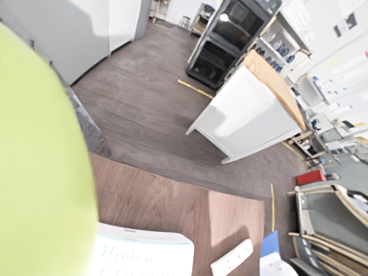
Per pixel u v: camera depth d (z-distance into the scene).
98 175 0.225
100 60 1.292
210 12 2.769
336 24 1.088
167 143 1.169
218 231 0.272
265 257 0.323
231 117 0.863
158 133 1.177
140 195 0.243
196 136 1.359
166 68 1.732
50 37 0.552
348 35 1.143
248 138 0.908
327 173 3.585
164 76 1.619
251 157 1.618
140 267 0.131
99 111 1.020
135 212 0.225
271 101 0.621
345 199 0.938
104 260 0.117
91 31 0.798
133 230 0.199
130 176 0.252
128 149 0.990
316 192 1.413
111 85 1.196
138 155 1.004
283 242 1.202
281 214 1.409
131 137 1.047
